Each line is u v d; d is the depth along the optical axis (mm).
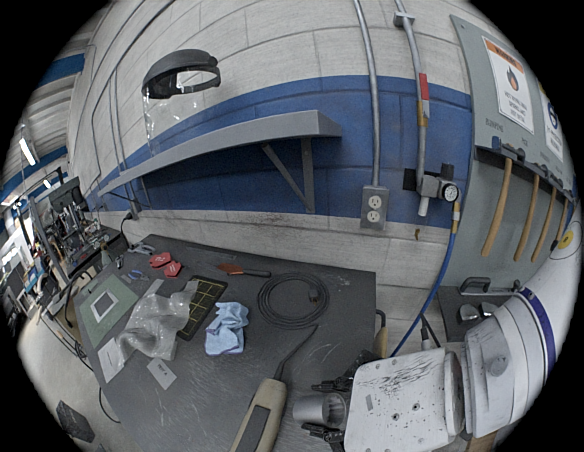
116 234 1403
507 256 290
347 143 405
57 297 444
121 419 126
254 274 572
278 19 244
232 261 671
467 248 370
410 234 457
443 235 410
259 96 408
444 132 280
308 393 263
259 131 185
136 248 823
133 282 586
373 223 447
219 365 323
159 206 868
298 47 294
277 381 254
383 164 397
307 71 331
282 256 692
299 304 469
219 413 223
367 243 530
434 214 397
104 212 1641
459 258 396
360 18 178
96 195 1569
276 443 174
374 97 301
